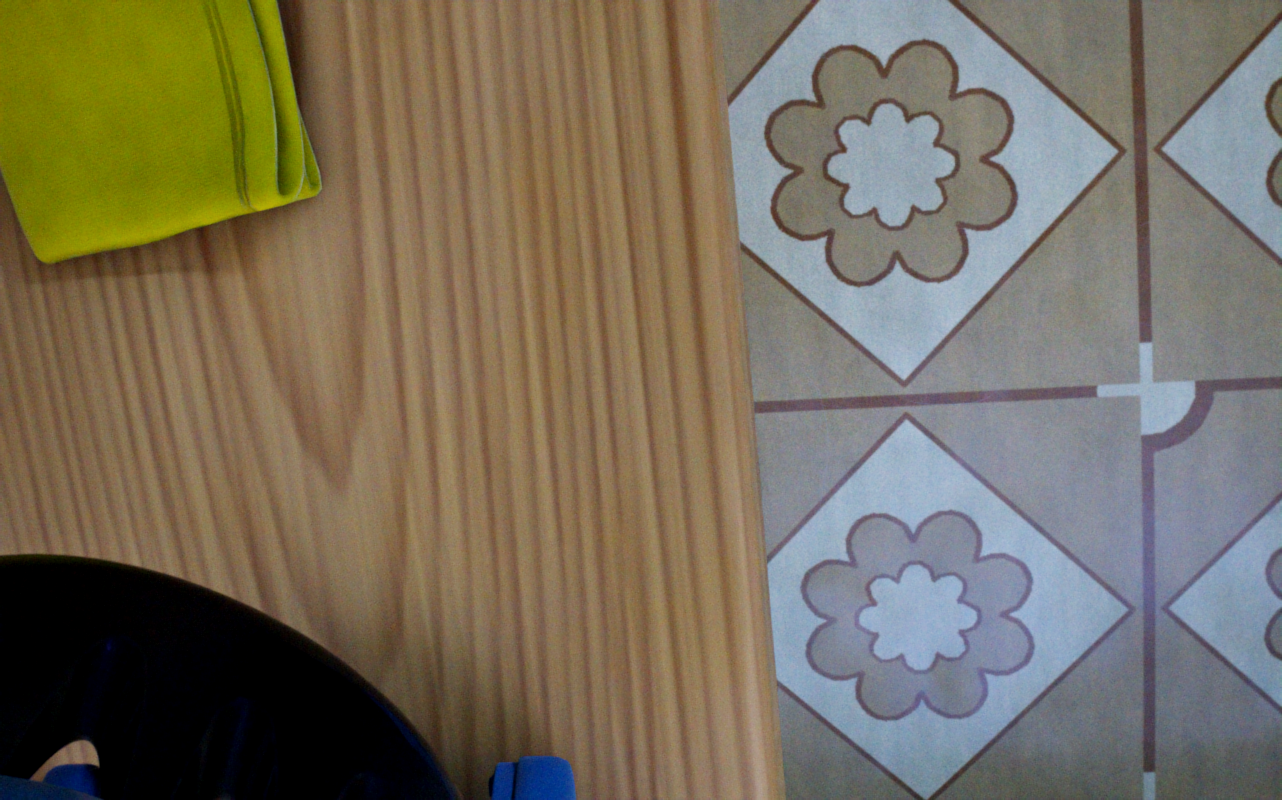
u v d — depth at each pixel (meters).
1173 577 1.220
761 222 1.188
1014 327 1.184
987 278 1.177
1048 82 1.133
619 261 0.375
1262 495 1.193
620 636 0.401
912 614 1.256
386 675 0.412
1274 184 1.131
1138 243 1.155
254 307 0.390
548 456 0.390
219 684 0.280
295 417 0.396
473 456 0.393
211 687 0.279
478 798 0.419
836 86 1.154
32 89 0.371
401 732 0.289
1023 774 1.281
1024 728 1.270
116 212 0.376
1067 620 1.240
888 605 1.256
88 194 0.376
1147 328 1.171
